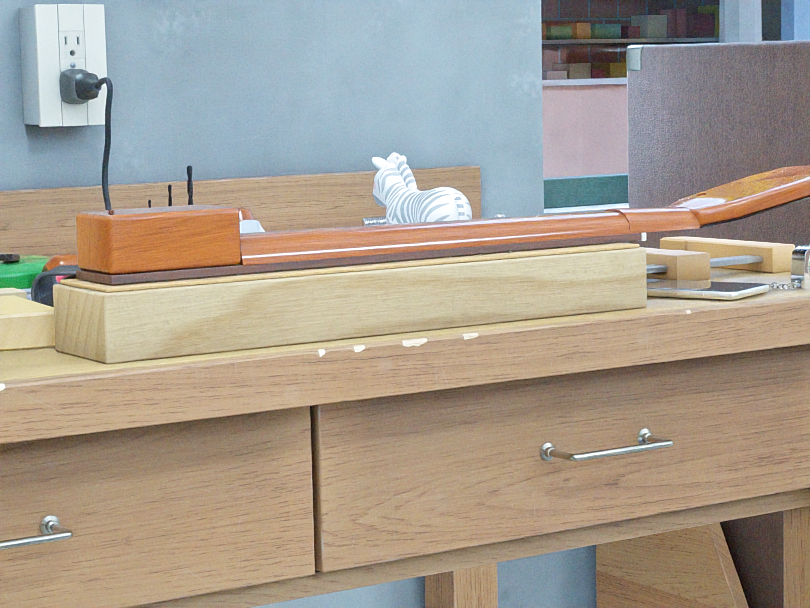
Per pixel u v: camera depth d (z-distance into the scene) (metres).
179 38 2.092
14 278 1.799
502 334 1.480
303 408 1.446
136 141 2.076
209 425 1.406
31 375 1.306
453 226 1.521
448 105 2.280
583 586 2.444
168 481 1.393
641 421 1.617
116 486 1.372
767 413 1.690
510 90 2.324
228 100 2.129
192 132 2.109
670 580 2.308
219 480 1.414
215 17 2.113
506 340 1.482
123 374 1.318
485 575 2.263
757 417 1.684
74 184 2.043
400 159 1.763
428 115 2.266
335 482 1.466
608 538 1.637
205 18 2.106
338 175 2.188
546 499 1.572
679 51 2.280
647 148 2.339
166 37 2.084
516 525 1.558
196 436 1.401
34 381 1.286
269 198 2.145
